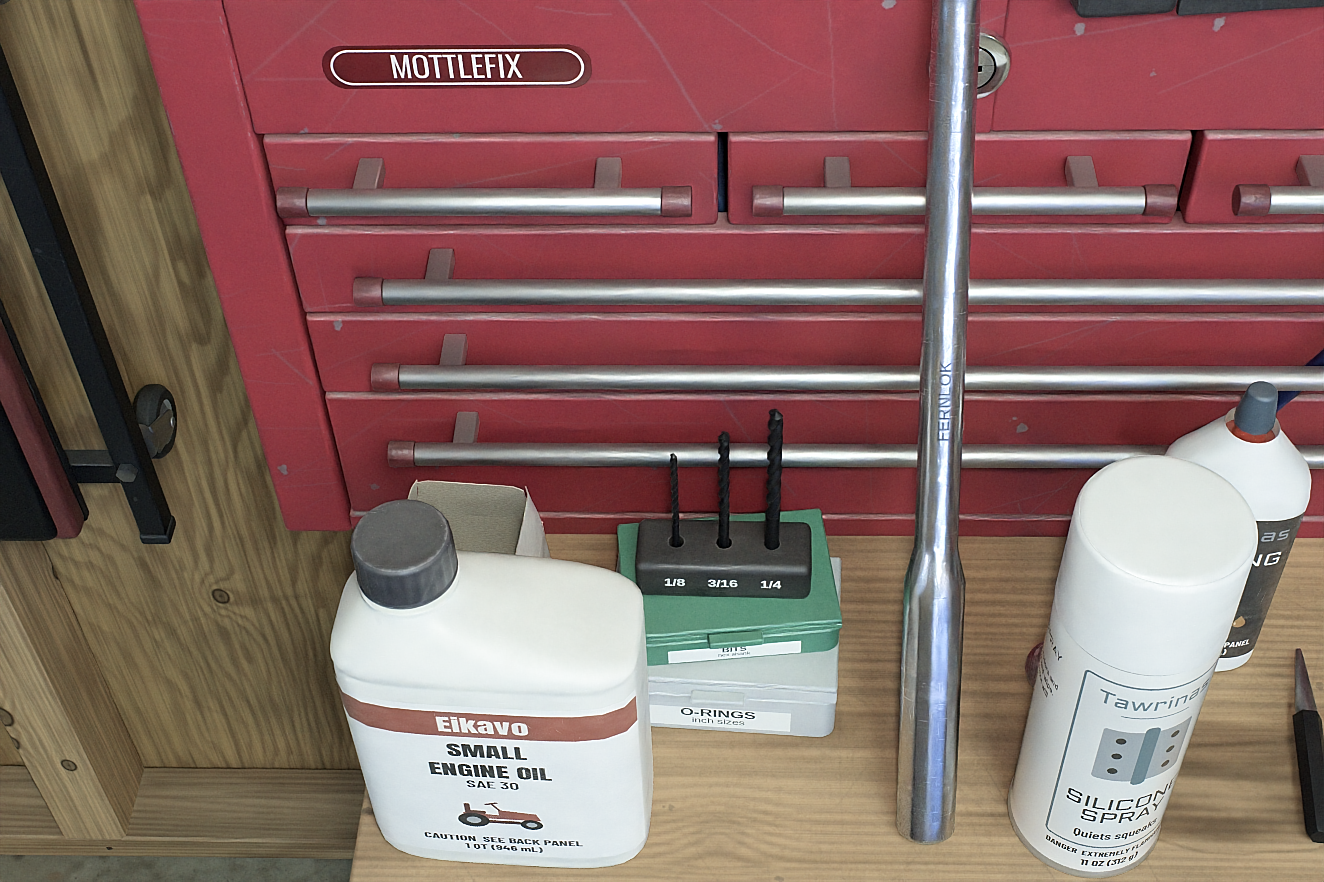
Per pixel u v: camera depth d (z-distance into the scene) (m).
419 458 0.788
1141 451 0.775
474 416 0.803
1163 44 0.649
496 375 0.749
